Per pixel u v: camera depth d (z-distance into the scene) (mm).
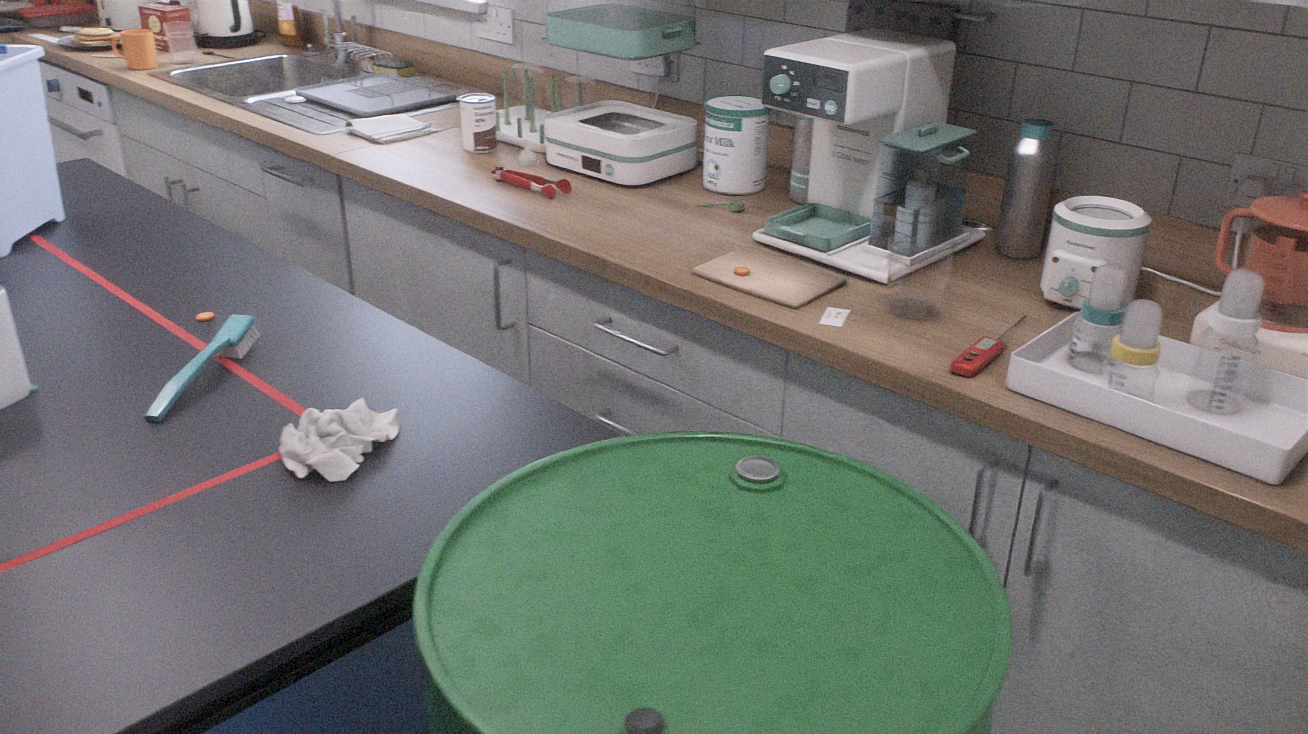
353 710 1883
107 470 1470
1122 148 1850
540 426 1588
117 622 1203
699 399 1866
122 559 1301
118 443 1530
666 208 2109
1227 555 1314
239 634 1189
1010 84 1948
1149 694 1447
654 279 1811
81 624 1199
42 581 1263
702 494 1304
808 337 1625
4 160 2104
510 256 2092
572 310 2015
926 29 1946
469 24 2905
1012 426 1436
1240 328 1368
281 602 1237
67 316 1893
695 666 1047
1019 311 1708
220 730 1838
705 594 1141
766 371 1733
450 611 1111
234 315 1793
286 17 3333
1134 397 1361
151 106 2976
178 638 1182
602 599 1131
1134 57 1791
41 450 1511
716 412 1840
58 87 3328
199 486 1438
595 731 972
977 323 1667
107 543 1328
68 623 1201
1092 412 1405
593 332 1994
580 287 1979
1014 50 1924
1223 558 1319
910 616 1115
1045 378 1435
